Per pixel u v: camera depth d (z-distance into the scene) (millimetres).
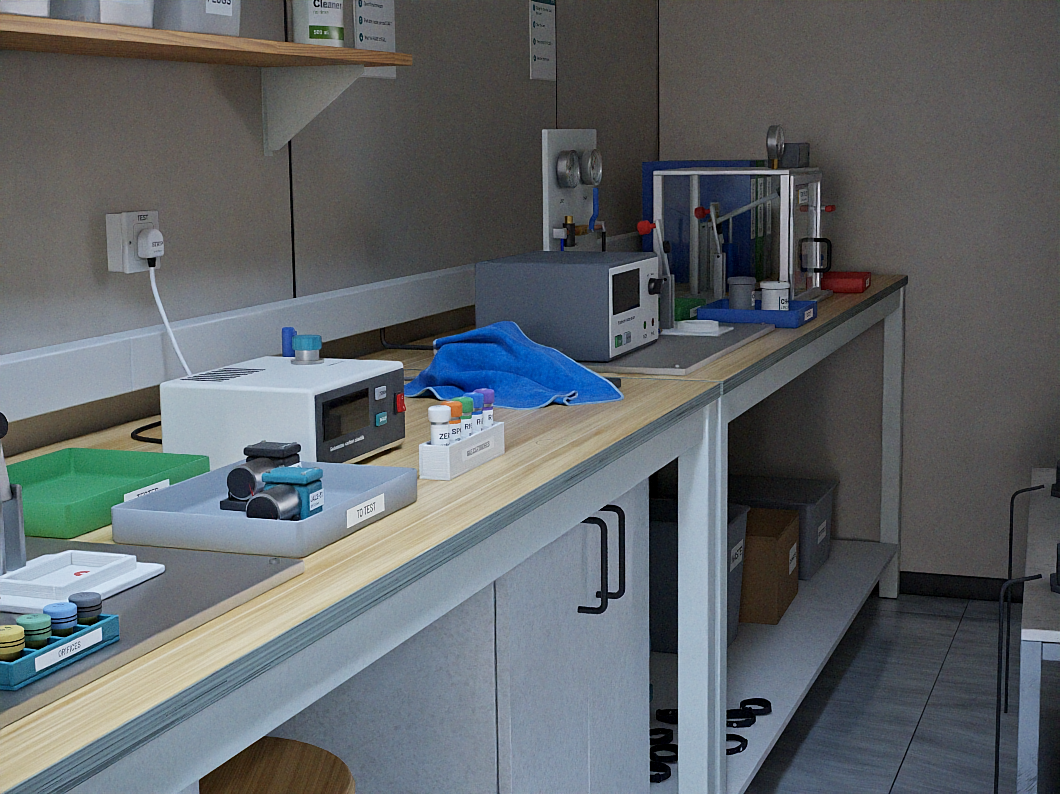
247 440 1931
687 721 2717
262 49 2270
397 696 2169
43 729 1130
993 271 4570
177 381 1967
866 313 4074
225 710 1293
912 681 4013
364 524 1700
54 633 1239
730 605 3726
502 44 3686
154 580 1463
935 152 4578
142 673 1246
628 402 2482
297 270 2849
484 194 3622
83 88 2266
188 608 1374
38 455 2122
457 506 1797
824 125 4671
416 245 3301
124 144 2360
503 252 3740
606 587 2334
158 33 2035
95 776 1135
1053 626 2206
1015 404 4600
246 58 2417
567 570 2305
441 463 1931
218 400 1937
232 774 1857
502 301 2870
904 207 4627
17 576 1418
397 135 3199
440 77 3378
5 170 2120
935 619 4521
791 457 4837
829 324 3549
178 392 1954
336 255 2982
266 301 2754
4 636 1175
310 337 2097
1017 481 4627
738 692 3459
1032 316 4551
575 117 4161
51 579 1439
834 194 4688
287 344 2227
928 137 4579
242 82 2655
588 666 2410
